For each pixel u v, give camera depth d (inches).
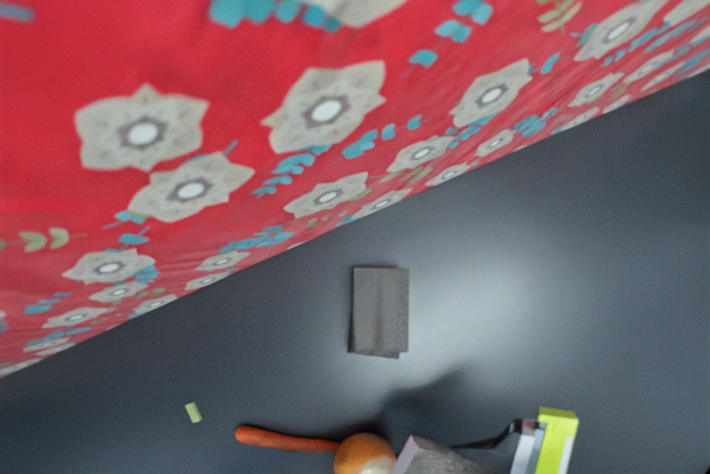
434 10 5.36
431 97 8.73
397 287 15.68
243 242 14.05
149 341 18.21
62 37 2.92
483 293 17.29
